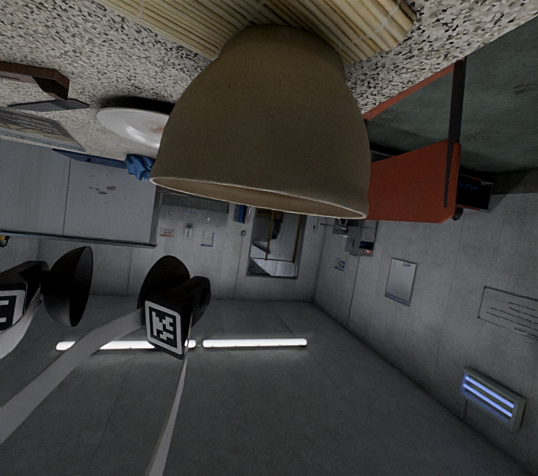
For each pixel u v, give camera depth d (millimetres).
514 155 2069
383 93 212
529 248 2286
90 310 3929
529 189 2338
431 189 591
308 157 119
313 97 123
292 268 7312
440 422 2542
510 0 119
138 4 144
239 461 1848
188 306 87
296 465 1879
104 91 287
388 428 2367
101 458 1733
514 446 2212
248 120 116
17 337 74
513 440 2223
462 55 158
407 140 2069
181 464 1768
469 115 1543
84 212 1920
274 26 142
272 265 9042
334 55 153
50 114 404
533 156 2035
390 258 3835
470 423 2553
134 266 4715
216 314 4454
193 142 124
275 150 115
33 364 2558
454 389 2737
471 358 2619
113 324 82
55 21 179
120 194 1978
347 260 4855
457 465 2071
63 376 63
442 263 3046
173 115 141
